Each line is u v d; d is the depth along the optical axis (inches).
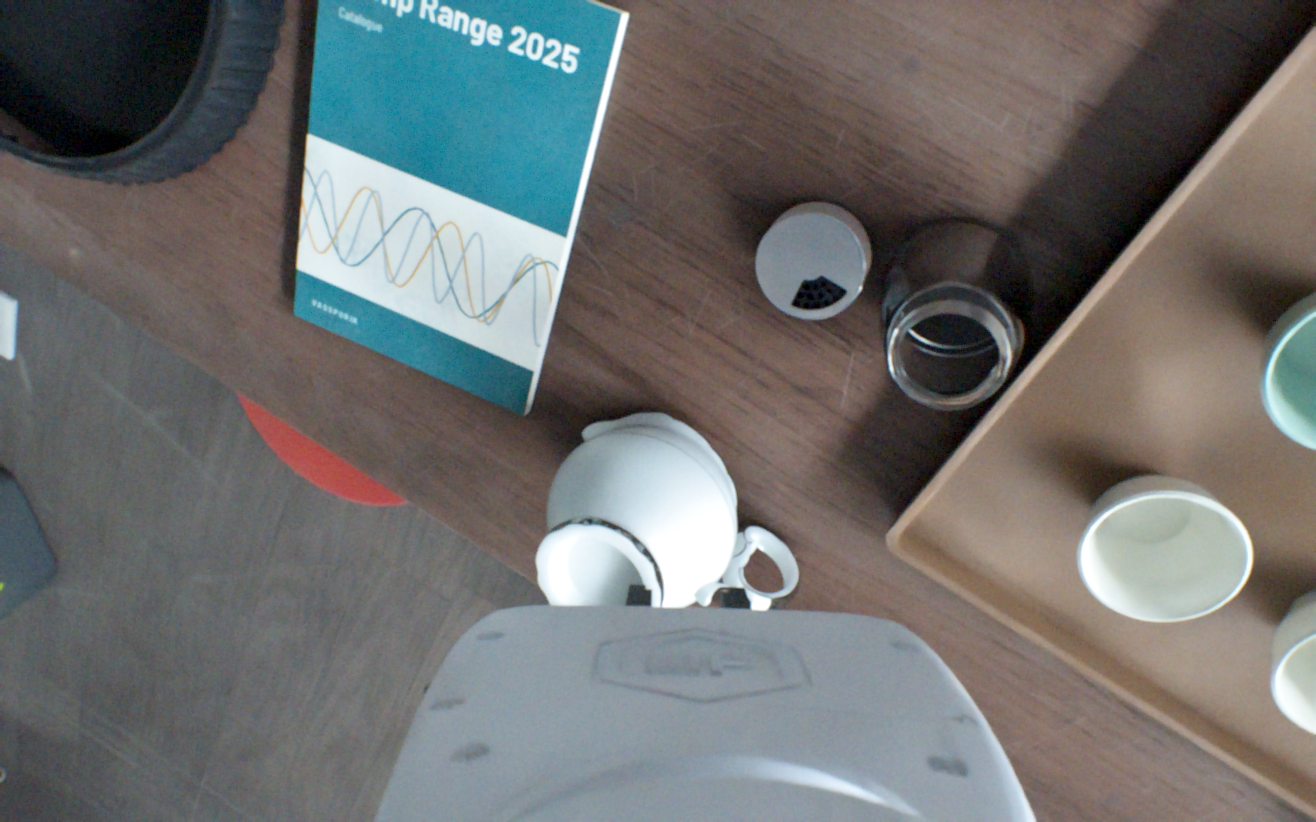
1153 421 15.21
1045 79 13.64
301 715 77.41
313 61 17.07
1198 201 13.57
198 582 73.83
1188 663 16.95
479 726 5.30
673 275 17.00
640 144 16.09
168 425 66.63
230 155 19.00
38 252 22.07
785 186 15.61
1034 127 13.98
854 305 16.15
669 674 6.17
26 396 70.42
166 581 75.18
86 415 69.12
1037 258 14.81
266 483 65.98
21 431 72.56
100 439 69.84
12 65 19.73
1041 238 14.65
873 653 6.77
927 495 16.37
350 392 20.83
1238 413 14.71
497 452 20.22
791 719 5.34
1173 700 17.20
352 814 81.67
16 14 19.10
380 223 18.18
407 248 18.24
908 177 14.90
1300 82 12.53
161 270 21.04
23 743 96.01
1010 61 13.68
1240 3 12.48
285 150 18.51
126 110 19.29
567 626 7.23
